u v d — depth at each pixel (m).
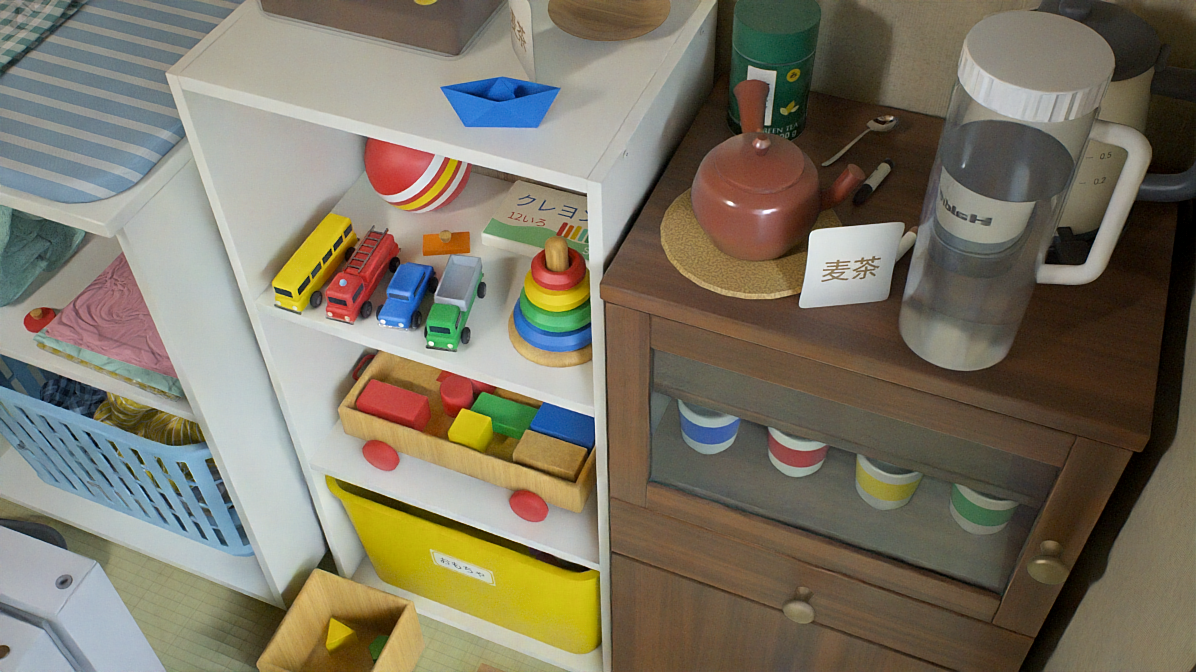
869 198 1.026
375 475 1.448
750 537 1.139
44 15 1.240
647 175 1.043
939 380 0.887
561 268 1.136
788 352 0.931
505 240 1.281
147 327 1.396
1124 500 0.994
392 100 1.007
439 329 1.171
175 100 1.064
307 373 1.402
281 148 1.222
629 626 1.367
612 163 0.942
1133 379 0.880
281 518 1.530
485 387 1.486
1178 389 0.909
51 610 0.708
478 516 1.403
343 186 1.361
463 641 1.625
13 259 1.460
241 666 1.608
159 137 1.115
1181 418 0.869
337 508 1.578
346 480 1.457
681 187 1.042
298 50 1.061
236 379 1.341
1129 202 0.770
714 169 0.937
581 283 1.149
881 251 0.897
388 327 1.209
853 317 0.930
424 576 1.590
